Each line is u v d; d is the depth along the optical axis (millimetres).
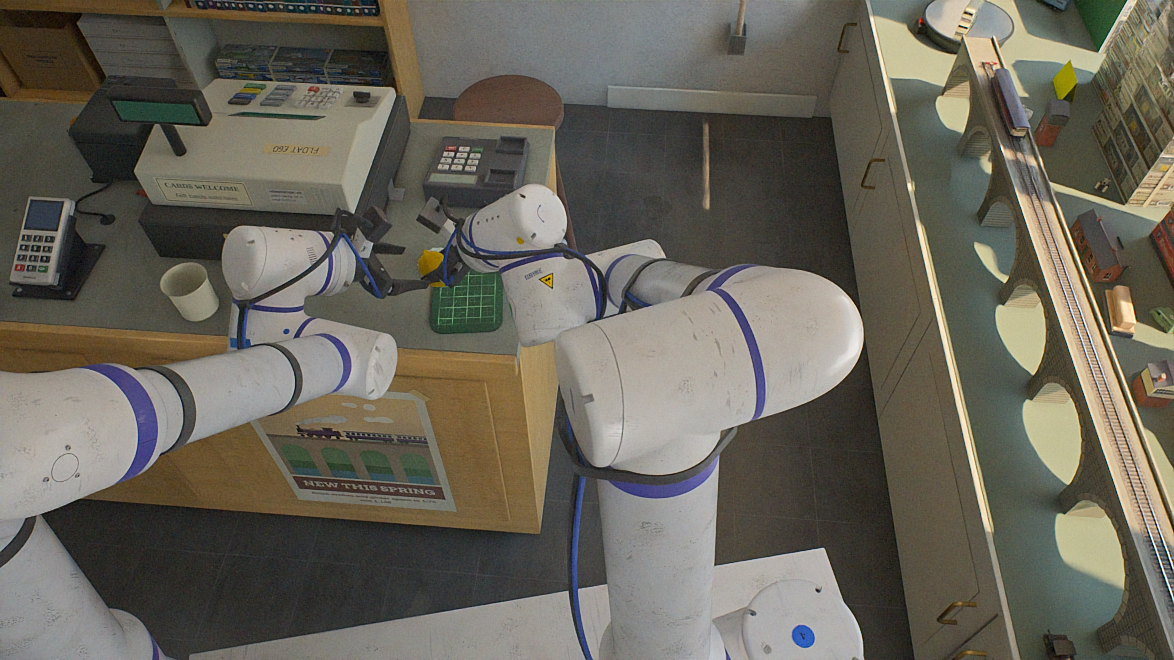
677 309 686
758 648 1069
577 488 742
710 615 922
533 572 2164
